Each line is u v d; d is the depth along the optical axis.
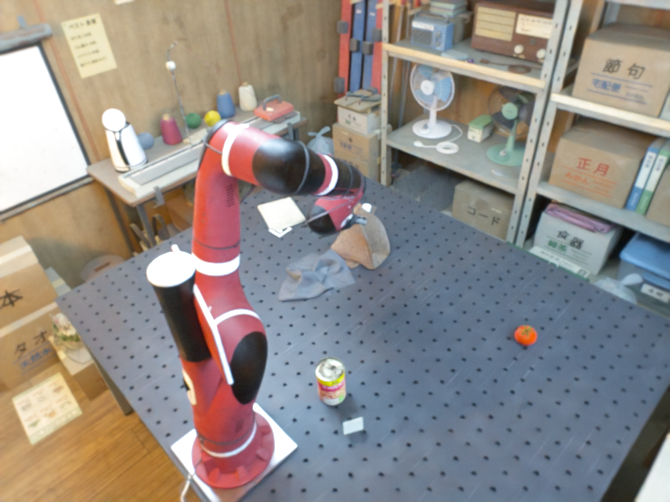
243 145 0.924
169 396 1.382
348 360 1.444
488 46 2.411
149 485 1.897
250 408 1.068
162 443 1.273
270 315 1.599
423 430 1.265
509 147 2.636
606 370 1.371
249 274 1.757
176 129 2.525
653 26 2.112
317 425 1.289
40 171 2.289
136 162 2.349
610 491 1.789
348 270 1.741
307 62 3.201
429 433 1.255
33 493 1.897
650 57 1.829
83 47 2.210
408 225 1.927
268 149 0.906
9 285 2.102
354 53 3.245
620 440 1.214
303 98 3.306
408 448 1.228
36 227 2.390
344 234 1.705
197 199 1.021
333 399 1.317
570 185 2.287
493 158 2.642
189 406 1.354
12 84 2.068
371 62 3.175
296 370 1.427
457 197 2.811
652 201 2.065
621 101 1.970
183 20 2.492
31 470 1.969
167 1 2.396
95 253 2.673
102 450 2.019
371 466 1.197
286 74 3.116
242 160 0.926
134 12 2.308
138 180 2.192
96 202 2.558
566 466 1.172
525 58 2.312
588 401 1.300
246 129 0.946
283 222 1.971
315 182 0.947
